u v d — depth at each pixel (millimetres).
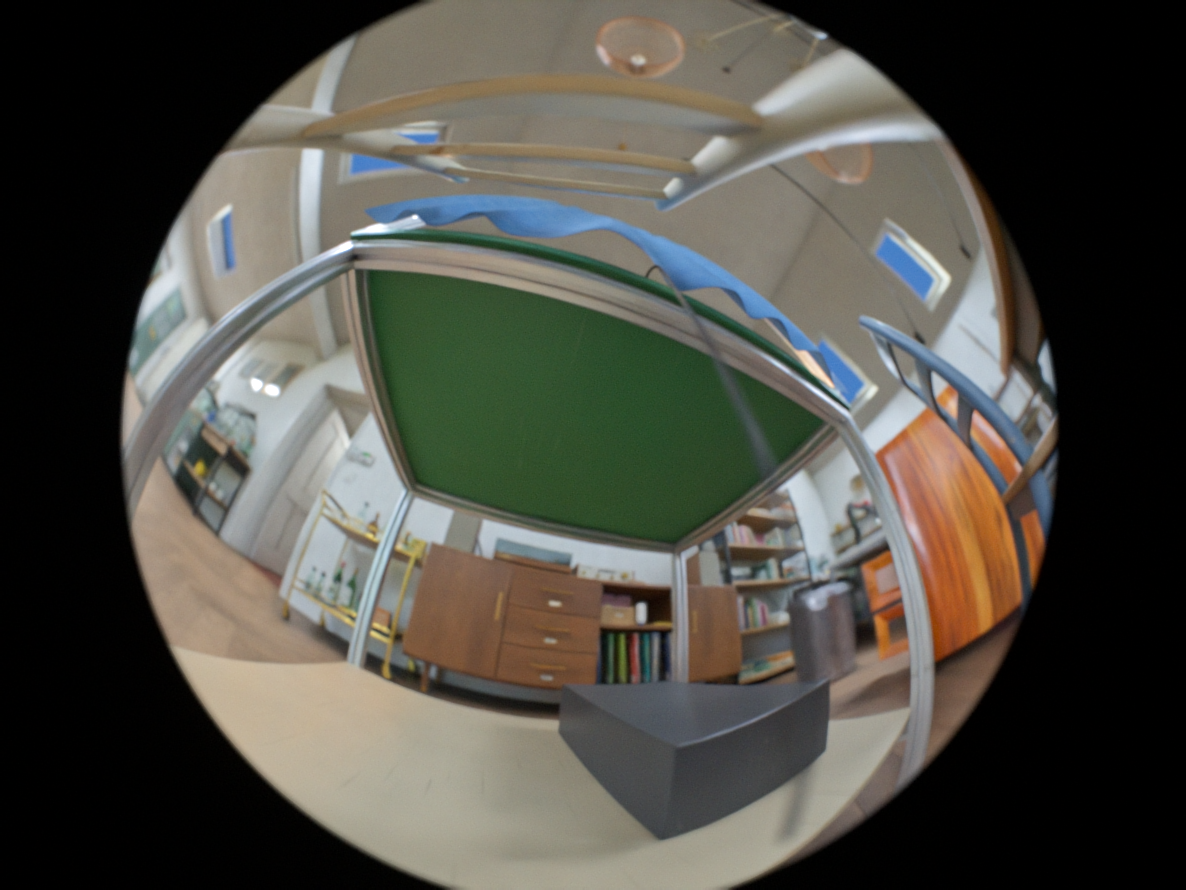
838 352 2770
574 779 150
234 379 1385
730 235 2589
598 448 488
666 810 61
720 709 182
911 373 1785
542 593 1210
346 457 1689
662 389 382
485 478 597
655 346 332
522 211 340
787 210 2073
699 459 491
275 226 879
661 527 717
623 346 337
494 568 1220
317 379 2000
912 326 1555
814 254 2311
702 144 1711
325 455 2169
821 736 95
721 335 275
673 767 95
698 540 715
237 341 82
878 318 1962
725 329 293
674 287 195
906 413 1892
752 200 2134
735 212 2329
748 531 2043
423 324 318
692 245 2806
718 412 403
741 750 102
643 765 118
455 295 289
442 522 1709
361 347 305
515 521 692
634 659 1133
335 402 2150
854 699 331
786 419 395
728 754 101
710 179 144
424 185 1718
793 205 1985
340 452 2507
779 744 101
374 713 166
